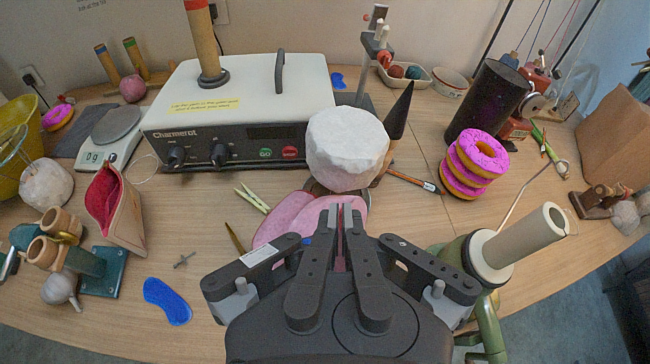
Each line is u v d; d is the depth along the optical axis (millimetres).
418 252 106
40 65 421
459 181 381
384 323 64
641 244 1053
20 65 388
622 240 365
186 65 387
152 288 253
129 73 556
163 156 335
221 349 228
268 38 572
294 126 326
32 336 599
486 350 210
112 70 470
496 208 394
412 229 355
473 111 385
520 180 448
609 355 767
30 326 170
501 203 402
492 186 427
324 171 254
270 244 116
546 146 527
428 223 363
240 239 319
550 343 878
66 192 298
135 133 388
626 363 705
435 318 71
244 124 310
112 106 466
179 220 323
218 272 93
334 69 635
